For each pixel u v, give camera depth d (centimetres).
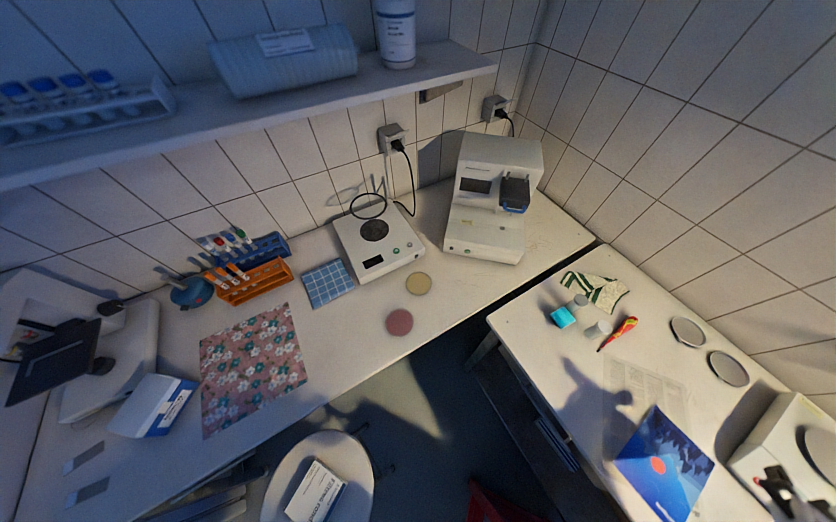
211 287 82.7
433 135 97.7
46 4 39.5
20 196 52.9
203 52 51.5
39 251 61.2
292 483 76.0
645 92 69.8
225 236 76.6
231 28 51.1
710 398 66.5
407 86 54.5
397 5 49.7
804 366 64.2
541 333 76.3
